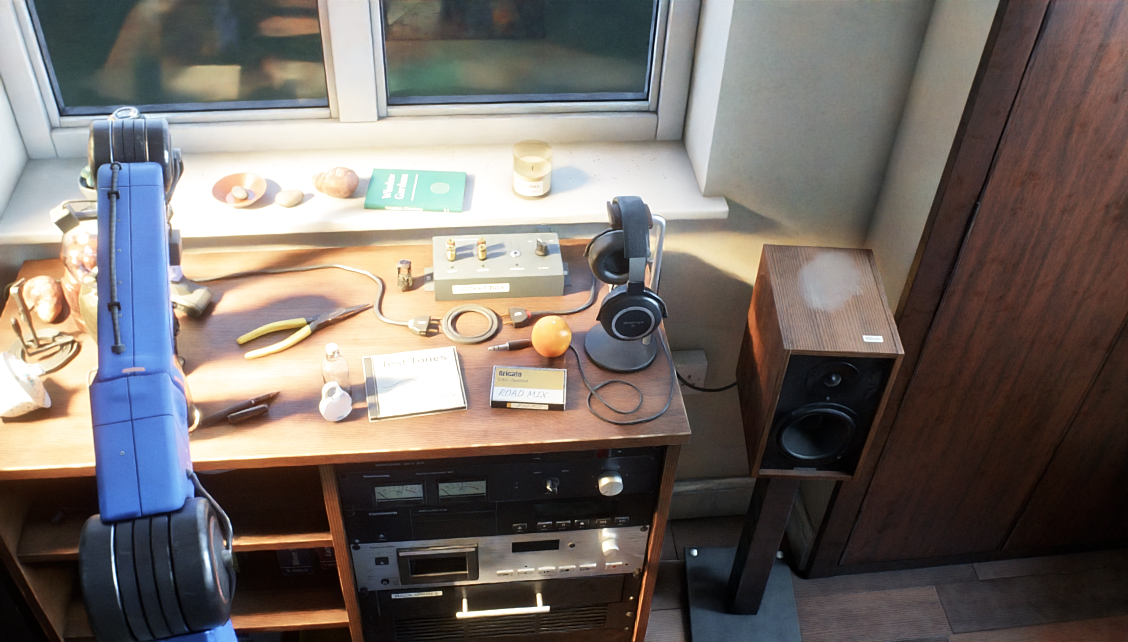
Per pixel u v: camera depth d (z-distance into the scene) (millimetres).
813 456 1774
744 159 1794
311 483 1687
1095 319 1876
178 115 1819
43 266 1703
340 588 1823
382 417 1502
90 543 881
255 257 1748
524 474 1571
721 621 2249
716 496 2427
